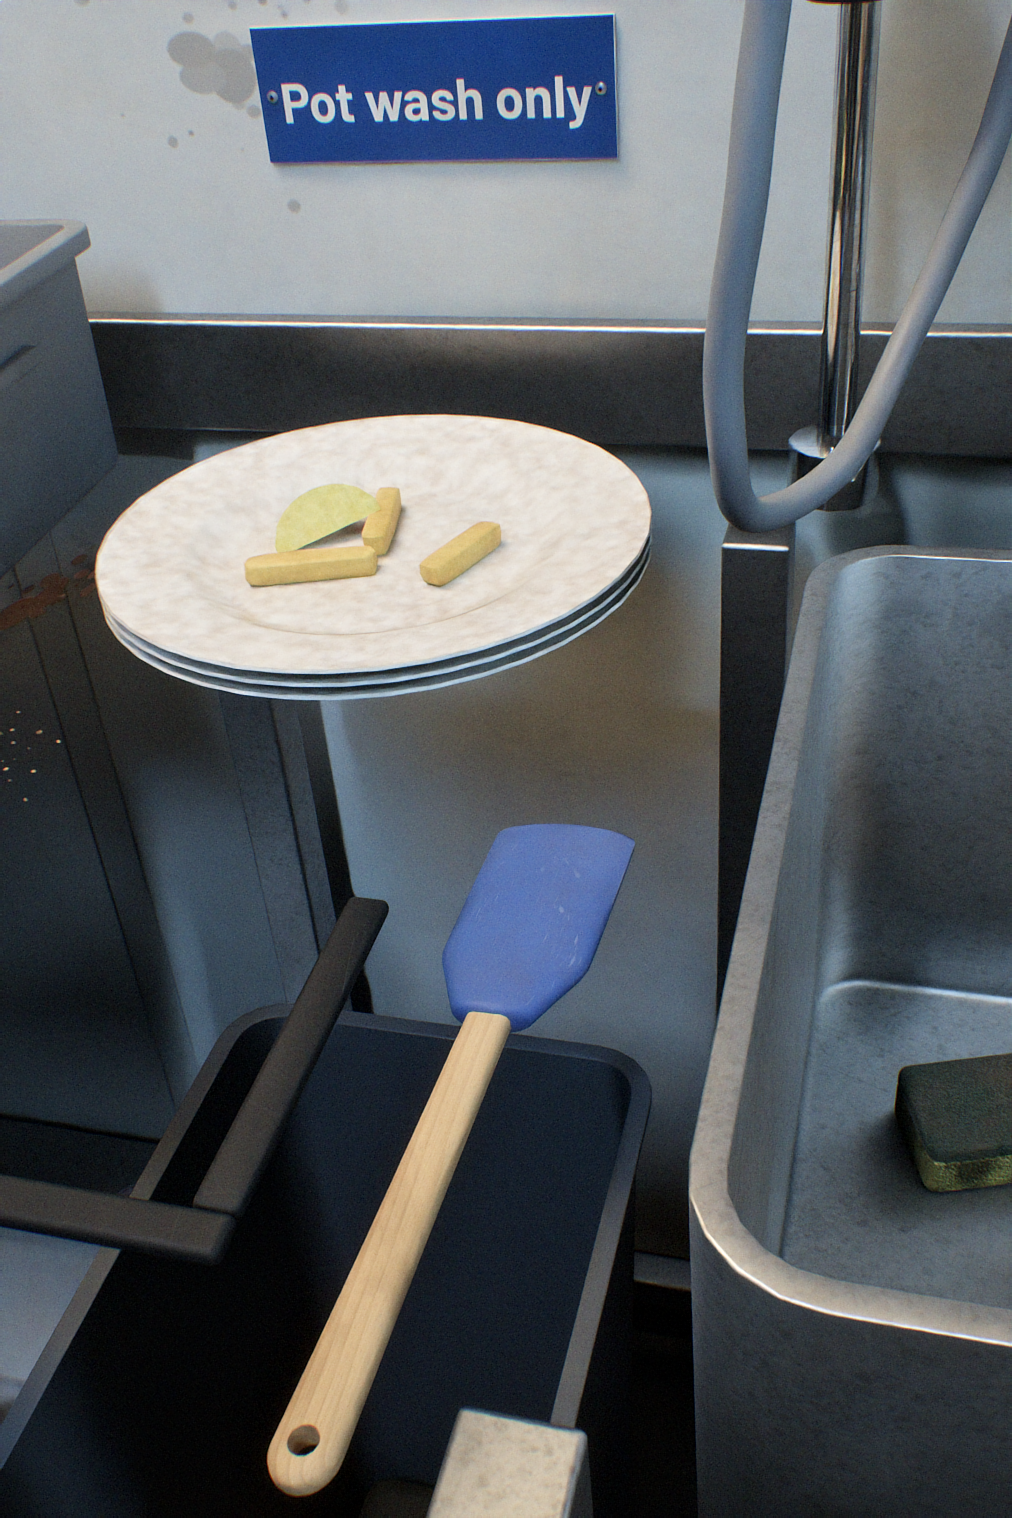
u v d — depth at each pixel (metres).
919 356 0.797
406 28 0.785
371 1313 0.399
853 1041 0.866
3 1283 1.267
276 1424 1.024
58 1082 1.426
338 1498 1.152
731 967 0.514
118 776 1.166
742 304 0.495
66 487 0.846
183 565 0.726
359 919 0.537
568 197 0.818
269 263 0.885
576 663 0.995
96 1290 0.782
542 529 0.742
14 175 0.895
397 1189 0.433
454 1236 1.017
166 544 0.742
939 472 0.854
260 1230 0.978
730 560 0.840
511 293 0.858
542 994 0.493
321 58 0.806
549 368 0.855
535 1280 1.020
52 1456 0.749
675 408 0.850
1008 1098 0.783
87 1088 1.419
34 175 0.891
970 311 0.799
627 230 0.820
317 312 0.896
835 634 0.753
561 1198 0.966
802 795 0.644
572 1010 1.188
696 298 0.832
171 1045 1.347
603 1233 0.786
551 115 0.792
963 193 0.627
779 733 0.625
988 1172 0.768
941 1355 0.401
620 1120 0.902
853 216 0.709
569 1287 1.015
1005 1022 0.869
